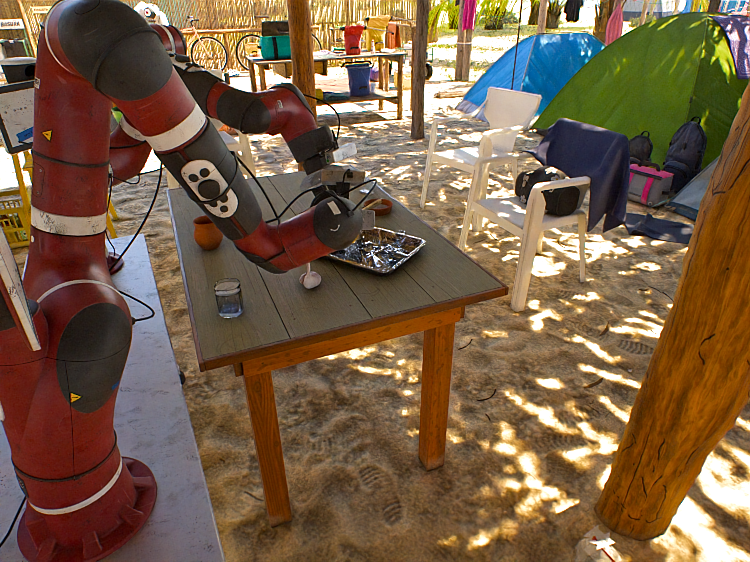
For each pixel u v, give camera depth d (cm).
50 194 77.7
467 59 869.3
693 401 119.0
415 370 222.8
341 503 166.3
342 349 133.8
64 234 80.1
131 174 154.1
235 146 331.5
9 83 130.3
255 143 553.3
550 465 177.8
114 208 394.2
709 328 111.1
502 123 365.7
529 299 271.7
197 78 109.4
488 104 372.7
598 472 172.5
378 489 170.4
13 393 67.3
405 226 171.7
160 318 136.0
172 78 66.9
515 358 229.1
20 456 71.9
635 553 147.9
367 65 632.9
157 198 411.5
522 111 351.6
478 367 223.8
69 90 74.8
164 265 311.7
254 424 136.7
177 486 90.0
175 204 192.3
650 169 379.2
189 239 165.2
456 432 191.9
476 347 236.3
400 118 639.7
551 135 283.8
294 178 216.4
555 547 151.5
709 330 111.2
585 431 191.0
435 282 139.1
